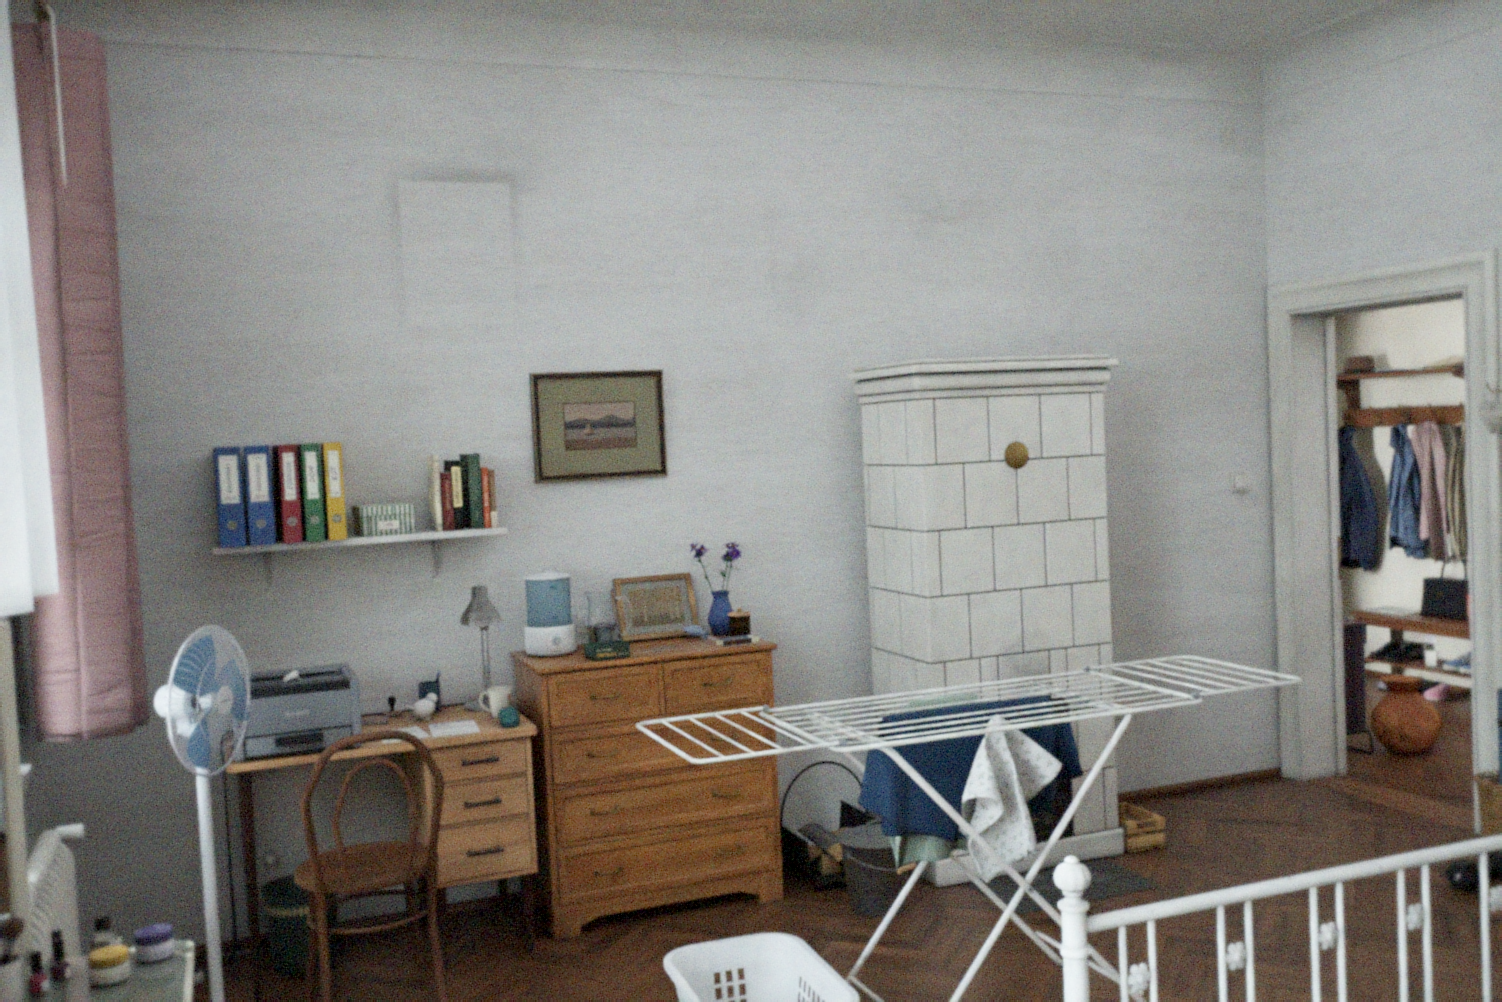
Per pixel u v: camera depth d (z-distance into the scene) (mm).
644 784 4735
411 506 4646
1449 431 7896
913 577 5036
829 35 5319
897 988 4117
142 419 4556
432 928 4026
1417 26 5365
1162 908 2301
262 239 4676
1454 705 7597
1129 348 5963
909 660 5104
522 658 4825
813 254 5412
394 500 4857
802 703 5448
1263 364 6227
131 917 4586
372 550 4834
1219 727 6193
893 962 4318
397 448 4855
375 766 4858
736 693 4854
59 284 3845
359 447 4809
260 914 4733
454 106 4895
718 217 5265
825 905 4863
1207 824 5611
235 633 4679
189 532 4618
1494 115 5097
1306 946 4300
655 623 5136
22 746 3944
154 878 4608
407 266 4851
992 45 5576
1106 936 4453
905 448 5032
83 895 4532
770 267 5348
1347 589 8680
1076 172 5841
